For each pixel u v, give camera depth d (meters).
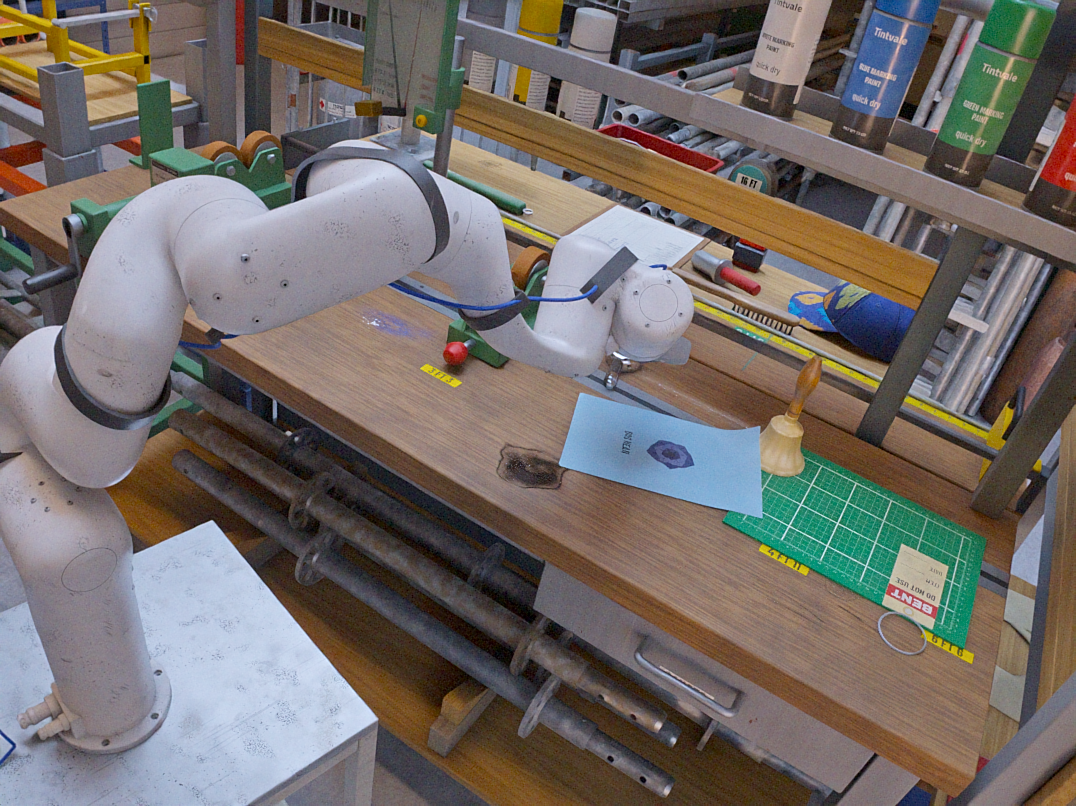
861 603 0.891
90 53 1.716
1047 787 0.736
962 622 0.886
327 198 0.559
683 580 0.876
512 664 1.316
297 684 0.904
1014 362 2.830
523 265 1.162
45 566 0.632
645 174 1.189
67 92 1.406
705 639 0.837
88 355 0.591
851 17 6.661
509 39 1.162
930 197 0.844
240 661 0.914
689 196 1.167
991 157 0.844
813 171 3.859
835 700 0.779
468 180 1.773
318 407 1.025
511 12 3.463
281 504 1.735
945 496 1.079
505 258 0.711
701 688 0.913
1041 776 0.742
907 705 0.786
